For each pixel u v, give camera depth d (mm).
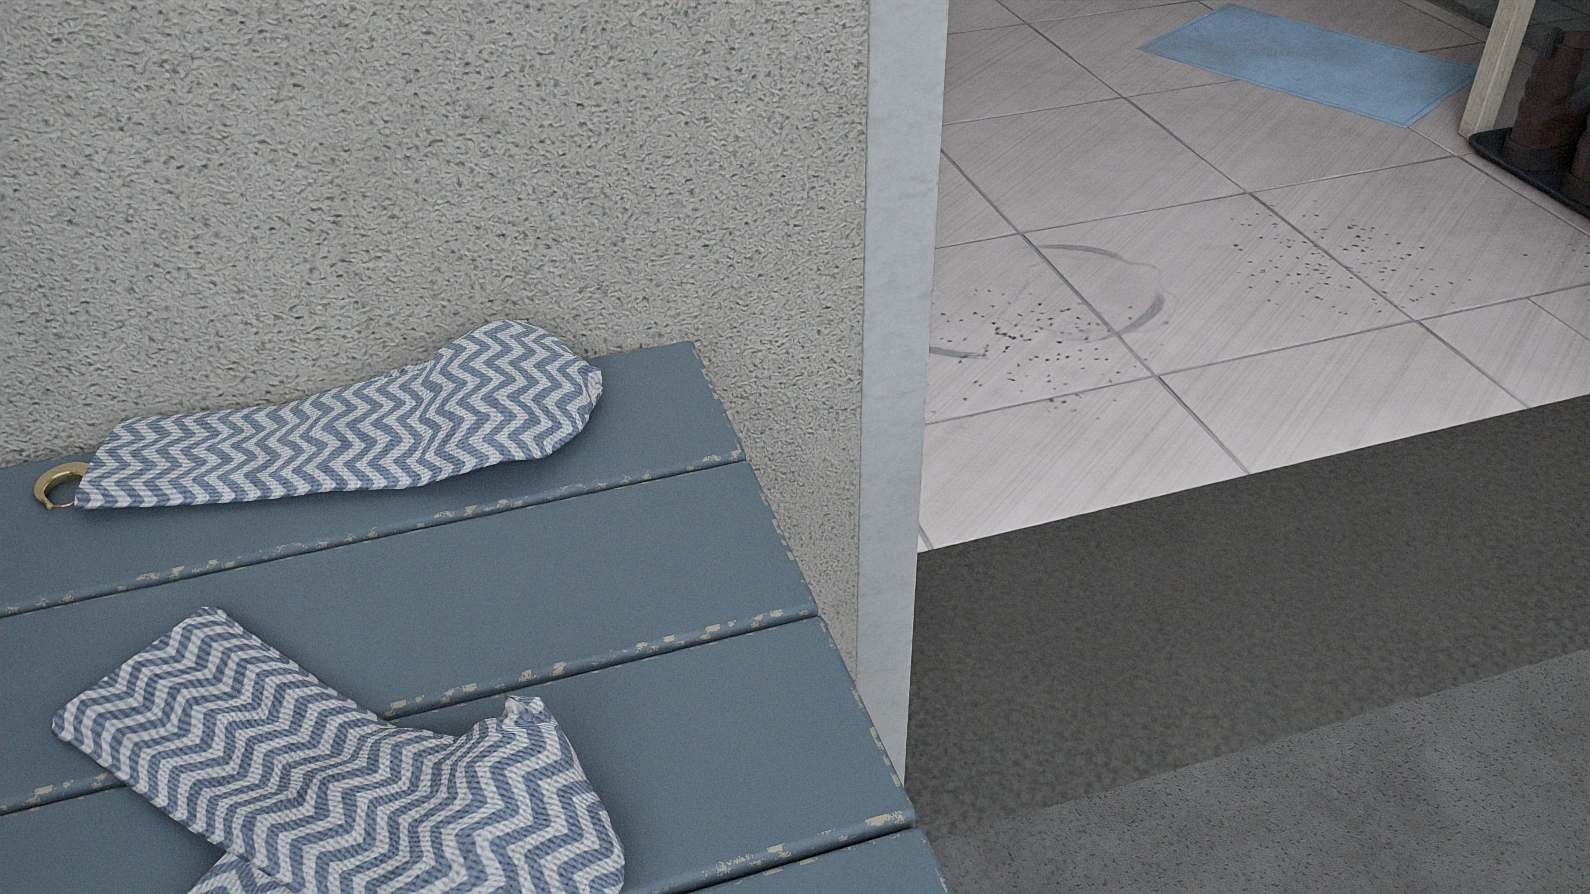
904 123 627
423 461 529
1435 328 1472
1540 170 1766
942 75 618
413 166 559
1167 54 2123
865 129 617
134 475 527
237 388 594
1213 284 1554
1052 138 1880
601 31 550
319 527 514
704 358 666
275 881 378
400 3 518
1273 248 1620
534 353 564
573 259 609
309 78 524
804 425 714
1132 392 1381
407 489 532
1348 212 1692
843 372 700
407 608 478
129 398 581
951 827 952
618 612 475
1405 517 1210
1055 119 1932
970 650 1085
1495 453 1284
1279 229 1658
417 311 600
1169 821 955
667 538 507
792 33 578
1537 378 1393
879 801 408
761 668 453
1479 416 1341
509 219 587
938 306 1522
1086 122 1922
